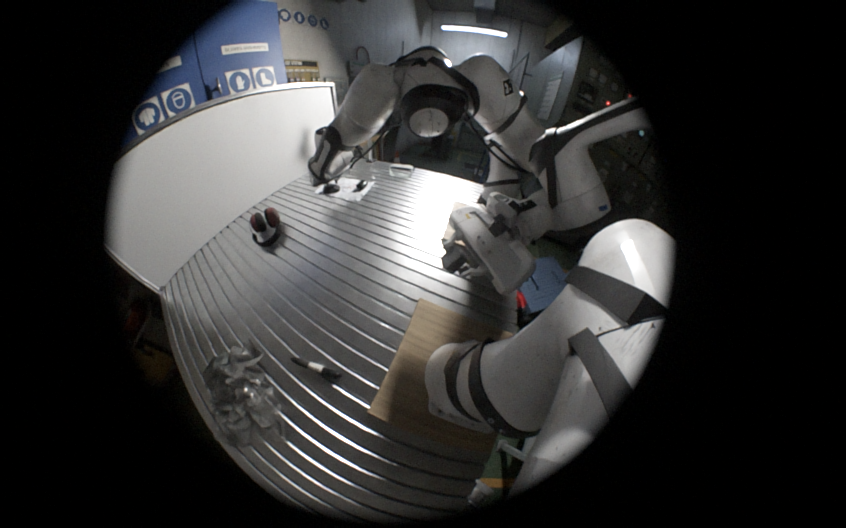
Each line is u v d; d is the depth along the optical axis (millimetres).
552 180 171
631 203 786
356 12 914
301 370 268
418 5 1507
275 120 620
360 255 497
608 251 56
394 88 218
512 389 87
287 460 125
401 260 486
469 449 150
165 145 228
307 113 764
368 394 248
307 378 258
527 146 262
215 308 330
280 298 383
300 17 588
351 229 581
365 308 380
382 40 1516
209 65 233
